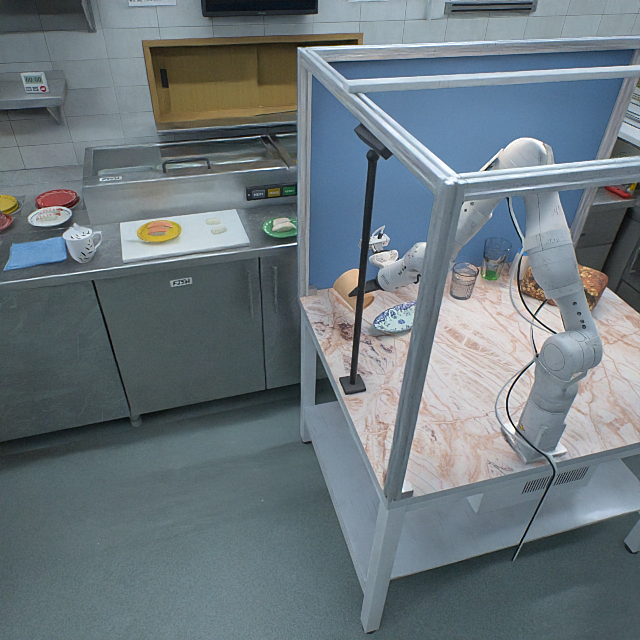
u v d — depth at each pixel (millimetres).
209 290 1911
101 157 2137
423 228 1795
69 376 1960
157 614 1704
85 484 2069
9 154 2110
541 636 1681
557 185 776
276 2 1996
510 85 1564
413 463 1280
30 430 2060
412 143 847
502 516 1743
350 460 1901
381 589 1491
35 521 1943
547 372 1159
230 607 1726
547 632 1691
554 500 1795
